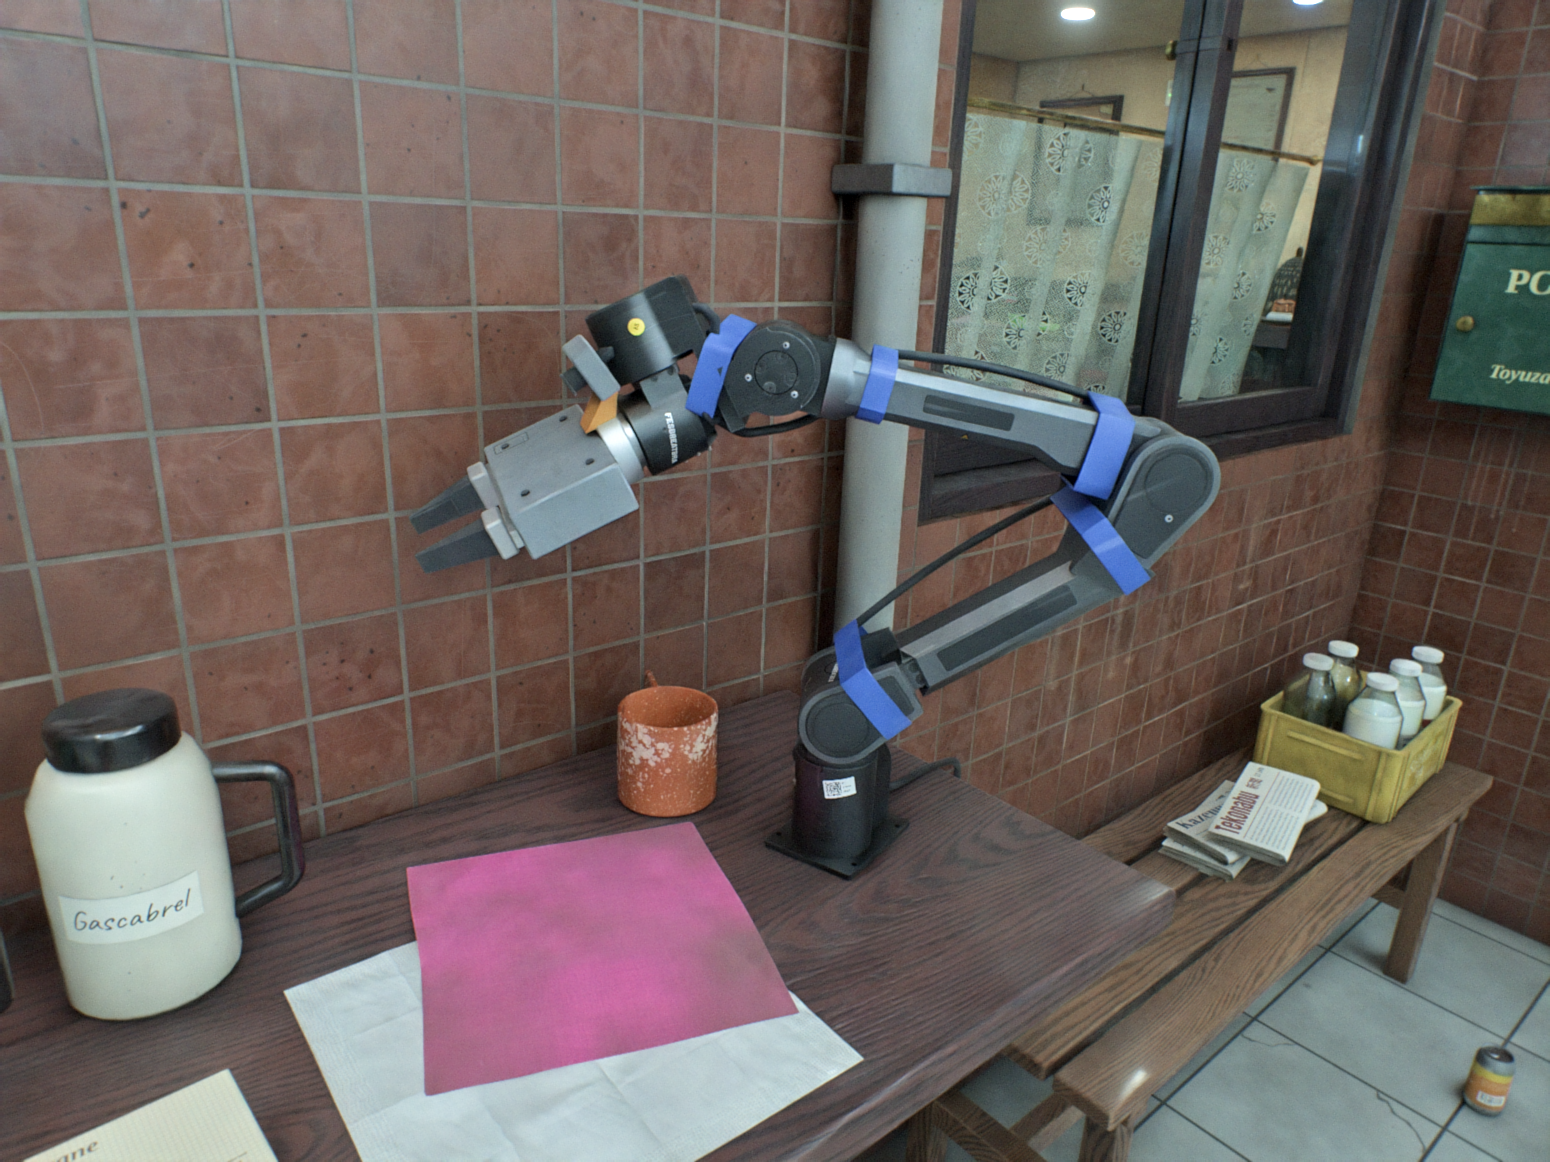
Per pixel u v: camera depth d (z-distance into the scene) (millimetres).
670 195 867
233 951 663
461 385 794
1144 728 1712
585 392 865
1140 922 762
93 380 640
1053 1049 1165
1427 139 1804
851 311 1035
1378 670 2185
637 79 819
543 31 761
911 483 1165
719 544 1006
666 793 855
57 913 599
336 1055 604
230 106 648
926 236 1075
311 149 684
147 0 607
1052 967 704
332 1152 542
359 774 827
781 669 1110
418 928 709
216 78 639
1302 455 1823
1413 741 1649
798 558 1081
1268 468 1749
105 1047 604
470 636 857
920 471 1169
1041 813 1564
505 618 874
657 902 750
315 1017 632
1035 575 749
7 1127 549
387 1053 607
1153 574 715
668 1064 605
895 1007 661
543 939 706
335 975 668
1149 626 1626
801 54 913
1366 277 1836
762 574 1054
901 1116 611
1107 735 1634
